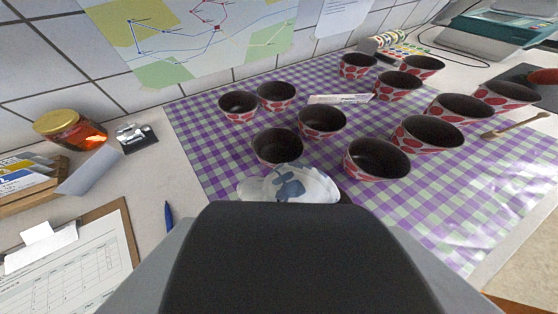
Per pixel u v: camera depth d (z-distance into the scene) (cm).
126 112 49.3
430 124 37.6
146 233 29.7
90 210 32.6
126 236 29.3
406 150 37.0
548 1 66.4
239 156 39.1
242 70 56.4
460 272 24.8
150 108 51.5
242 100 47.6
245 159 38.5
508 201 30.8
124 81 42.1
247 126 45.1
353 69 52.7
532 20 56.5
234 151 40.1
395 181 33.9
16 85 33.4
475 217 29.3
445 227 28.5
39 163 36.5
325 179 14.9
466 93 50.4
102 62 36.9
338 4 52.8
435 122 36.9
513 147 37.9
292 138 36.4
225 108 46.4
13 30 27.8
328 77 58.3
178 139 43.2
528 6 70.1
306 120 44.1
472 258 25.8
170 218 30.5
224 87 56.9
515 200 30.8
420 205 30.9
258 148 38.0
